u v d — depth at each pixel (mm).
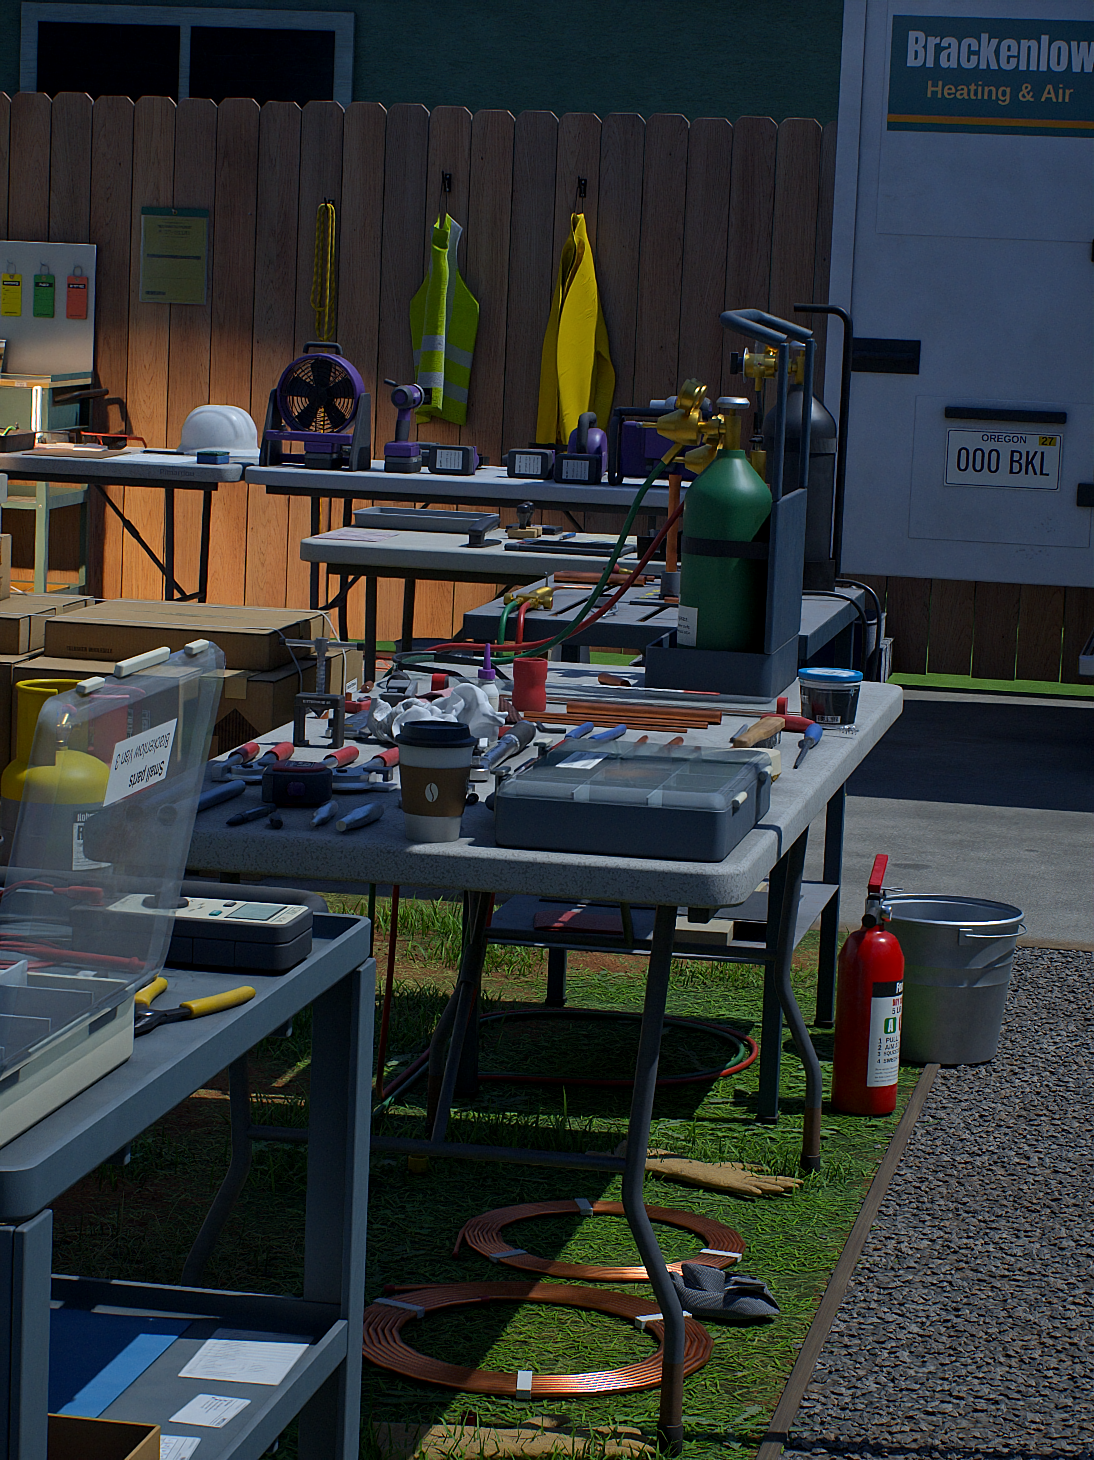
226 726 8105
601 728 5155
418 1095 6148
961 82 9770
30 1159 2180
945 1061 6524
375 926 7603
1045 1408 4643
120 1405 2816
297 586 12462
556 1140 5886
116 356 12481
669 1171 5655
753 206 12010
